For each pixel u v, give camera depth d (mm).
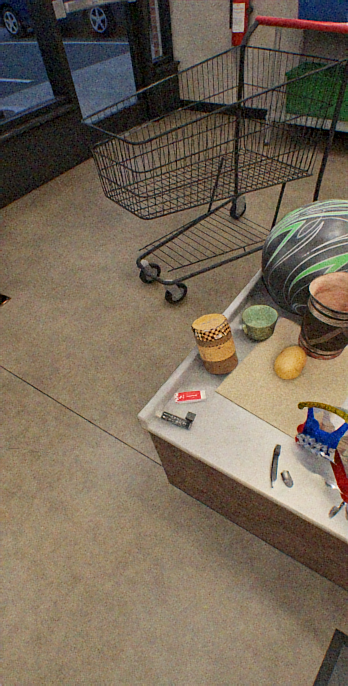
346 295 714
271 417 689
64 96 2572
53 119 2522
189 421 692
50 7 2124
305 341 750
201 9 2811
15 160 2435
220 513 1019
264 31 2705
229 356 712
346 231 664
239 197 2112
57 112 2491
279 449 614
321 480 610
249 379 748
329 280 693
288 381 738
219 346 689
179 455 748
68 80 2469
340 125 2476
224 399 727
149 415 677
